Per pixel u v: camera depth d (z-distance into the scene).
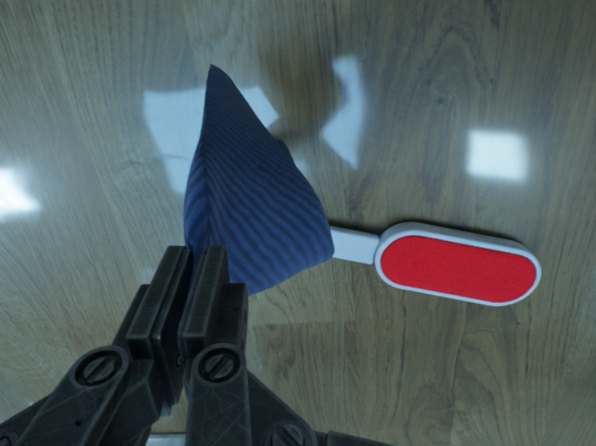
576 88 0.292
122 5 0.285
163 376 0.093
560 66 0.286
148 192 0.357
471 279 0.349
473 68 0.290
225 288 0.110
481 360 0.431
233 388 0.075
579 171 0.322
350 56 0.291
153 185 0.353
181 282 0.105
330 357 0.444
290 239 0.150
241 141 0.164
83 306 0.430
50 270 0.409
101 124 0.329
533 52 0.282
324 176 0.339
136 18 0.288
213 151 0.143
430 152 0.323
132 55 0.301
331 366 0.451
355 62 0.293
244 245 0.137
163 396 0.094
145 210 0.366
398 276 0.354
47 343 0.462
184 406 0.503
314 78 0.301
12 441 0.070
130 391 0.080
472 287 0.353
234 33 0.289
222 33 0.289
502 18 0.273
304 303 0.408
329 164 0.333
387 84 0.299
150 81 0.309
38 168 0.352
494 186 0.333
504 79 0.292
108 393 0.074
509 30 0.277
